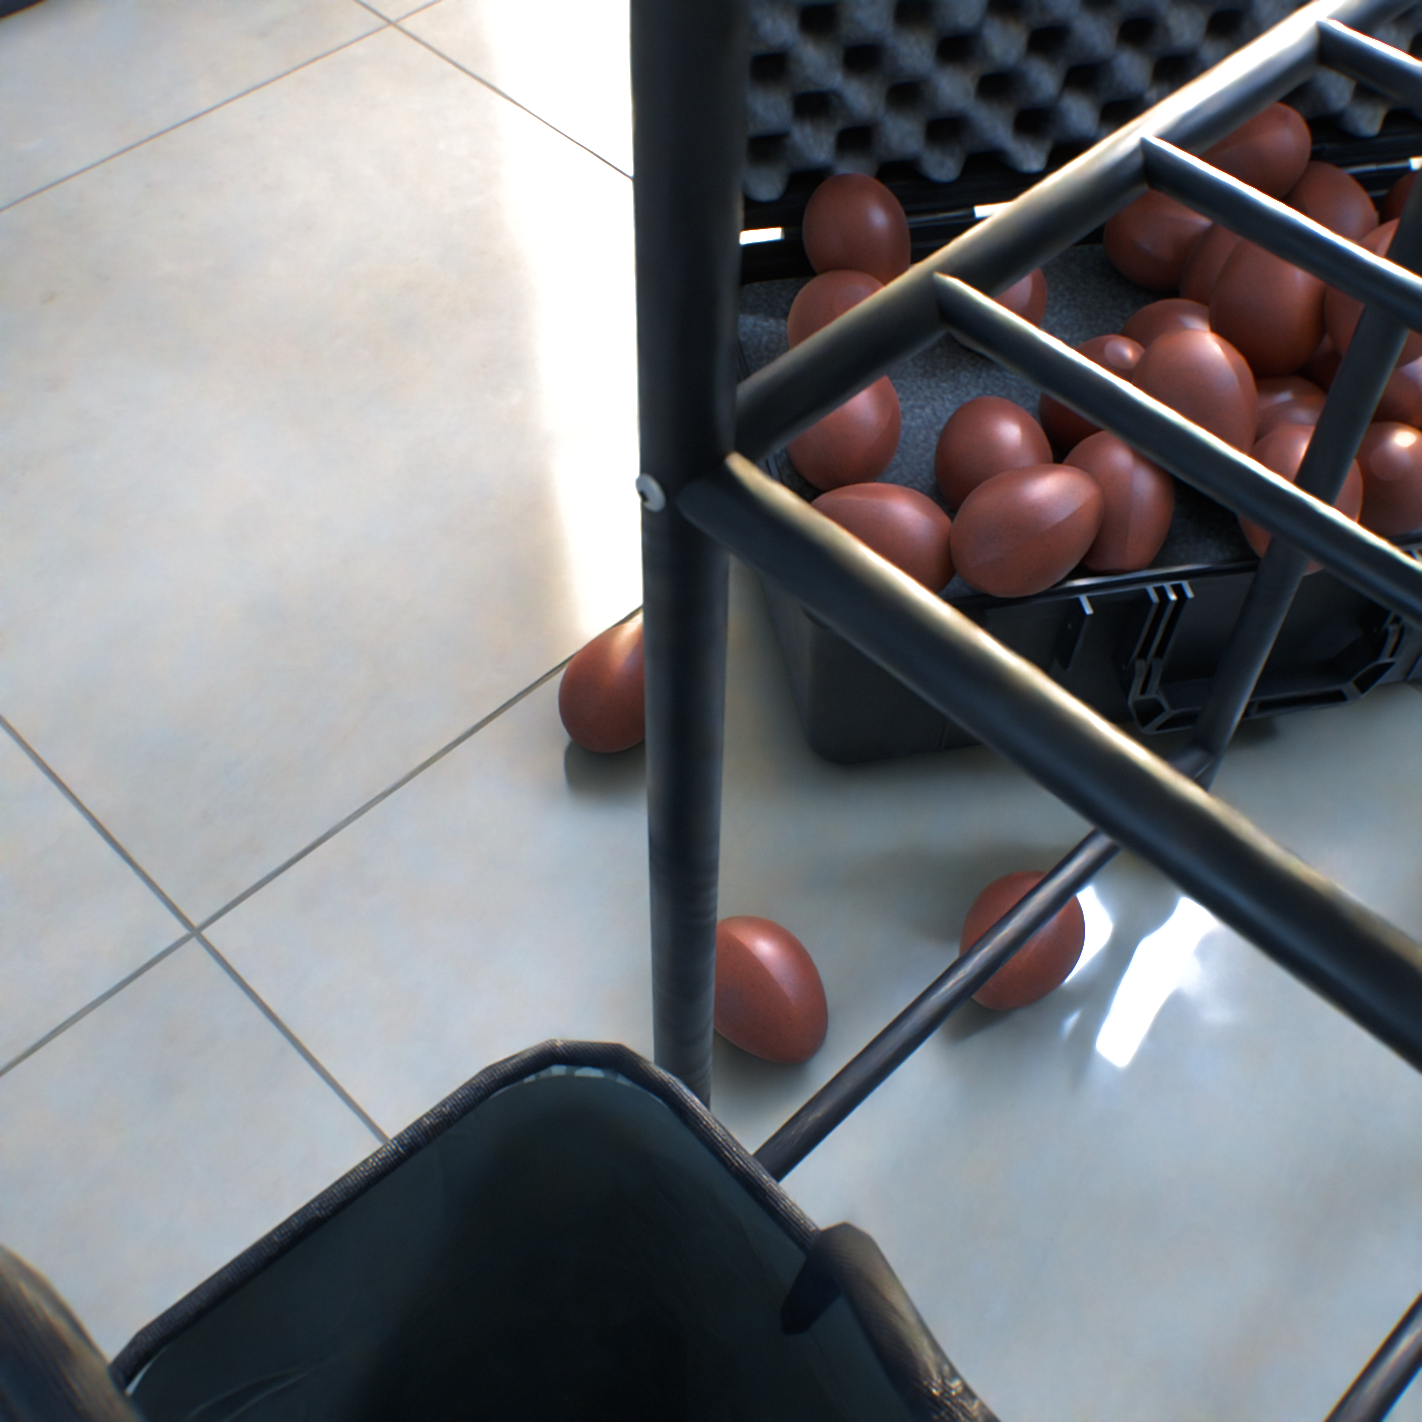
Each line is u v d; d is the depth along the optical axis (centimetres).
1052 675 90.0
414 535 104.7
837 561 30.8
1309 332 84.5
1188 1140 81.7
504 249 121.6
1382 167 104.1
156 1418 43.1
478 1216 50.0
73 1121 81.3
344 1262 46.3
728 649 99.6
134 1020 84.6
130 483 106.9
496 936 87.8
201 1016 84.8
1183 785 28.0
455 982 86.1
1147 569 86.6
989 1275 77.6
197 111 131.1
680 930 45.9
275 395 112.0
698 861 43.2
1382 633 89.6
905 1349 34.9
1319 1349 75.8
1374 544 31.3
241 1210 78.8
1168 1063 84.1
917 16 92.7
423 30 138.4
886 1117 82.1
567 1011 85.3
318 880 89.6
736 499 31.9
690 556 34.0
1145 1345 75.8
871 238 93.7
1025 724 28.9
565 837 91.5
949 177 99.2
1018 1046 84.5
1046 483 79.4
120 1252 77.5
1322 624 91.0
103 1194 79.2
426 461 108.6
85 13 139.1
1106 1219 79.2
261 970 86.4
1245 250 84.4
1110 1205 79.6
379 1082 82.8
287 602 101.2
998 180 100.8
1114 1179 80.4
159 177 126.0
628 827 92.0
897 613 30.2
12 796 92.5
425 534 104.7
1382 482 82.2
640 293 29.4
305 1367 47.9
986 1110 82.4
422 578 102.5
